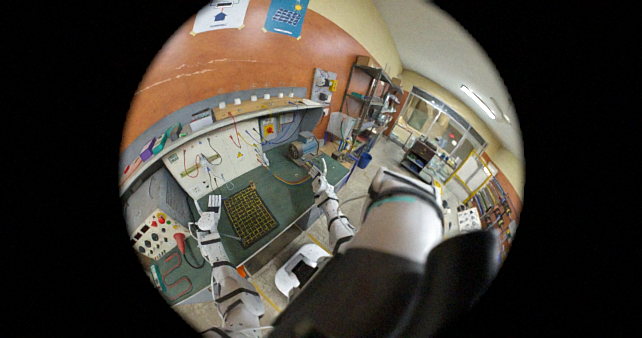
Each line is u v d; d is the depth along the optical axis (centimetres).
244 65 42.5
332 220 43.7
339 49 78.3
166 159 24.5
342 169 98.7
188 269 20.6
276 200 65.9
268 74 57.9
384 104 176.3
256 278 79.3
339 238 34.5
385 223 9.0
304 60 67.5
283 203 65.5
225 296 13.0
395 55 161.7
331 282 6.3
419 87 254.6
